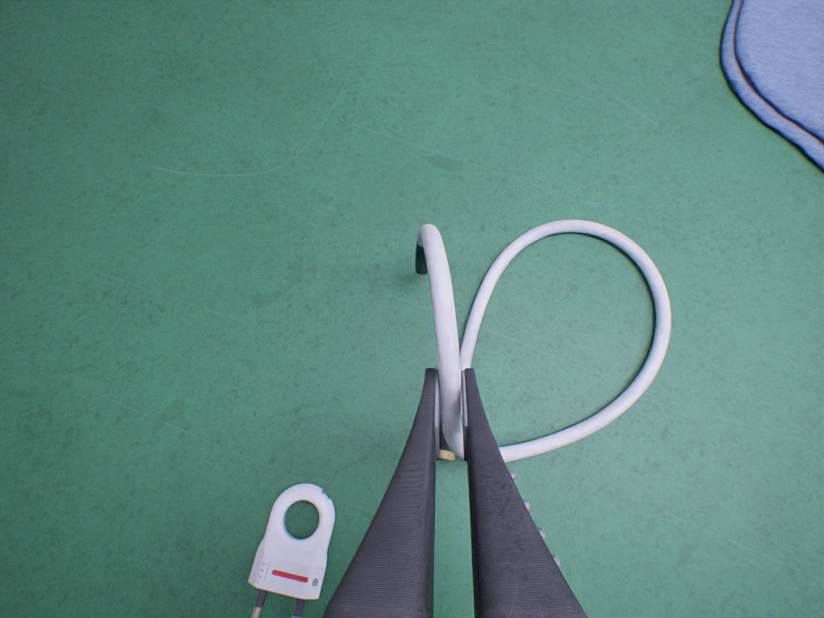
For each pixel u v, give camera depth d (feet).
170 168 0.940
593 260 0.879
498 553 0.314
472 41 1.025
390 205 0.914
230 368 0.825
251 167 0.939
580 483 0.768
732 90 0.985
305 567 0.694
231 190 0.925
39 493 0.769
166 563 0.739
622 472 0.773
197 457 0.783
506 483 0.366
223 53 1.020
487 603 0.289
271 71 1.006
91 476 0.776
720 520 0.751
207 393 0.813
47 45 1.029
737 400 0.804
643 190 0.919
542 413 0.800
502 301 0.857
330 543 0.745
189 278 0.873
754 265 0.874
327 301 0.859
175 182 0.931
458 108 0.976
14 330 0.847
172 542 0.747
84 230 0.903
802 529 0.747
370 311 0.853
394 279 0.870
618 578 0.729
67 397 0.813
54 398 0.812
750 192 0.917
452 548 0.742
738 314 0.847
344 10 1.052
